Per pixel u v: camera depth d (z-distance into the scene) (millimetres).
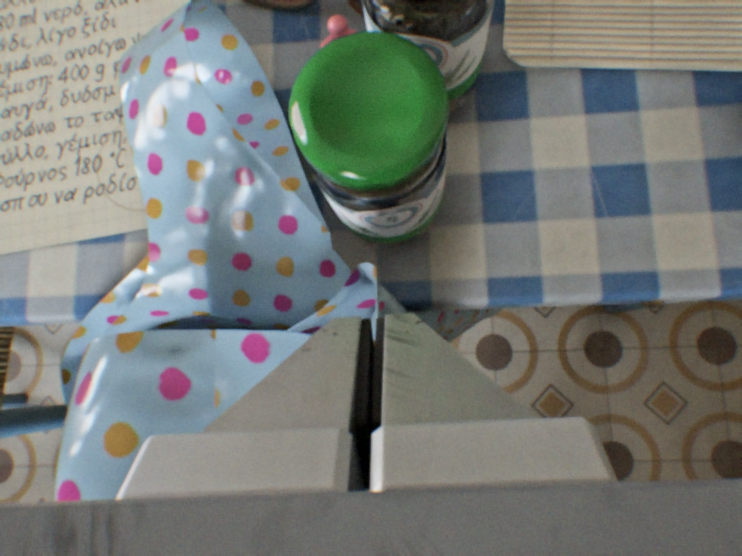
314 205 205
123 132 258
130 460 120
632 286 223
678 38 233
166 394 122
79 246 252
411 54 143
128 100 197
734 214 223
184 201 191
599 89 238
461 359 87
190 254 200
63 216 254
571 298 226
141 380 122
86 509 51
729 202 224
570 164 234
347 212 177
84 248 252
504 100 241
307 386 84
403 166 139
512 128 239
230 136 180
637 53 234
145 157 192
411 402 78
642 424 919
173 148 185
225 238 198
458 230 235
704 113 231
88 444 120
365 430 81
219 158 183
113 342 126
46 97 265
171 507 50
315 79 144
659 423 917
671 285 222
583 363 944
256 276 206
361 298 171
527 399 945
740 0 233
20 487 1016
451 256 233
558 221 231
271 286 208
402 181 146
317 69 145
